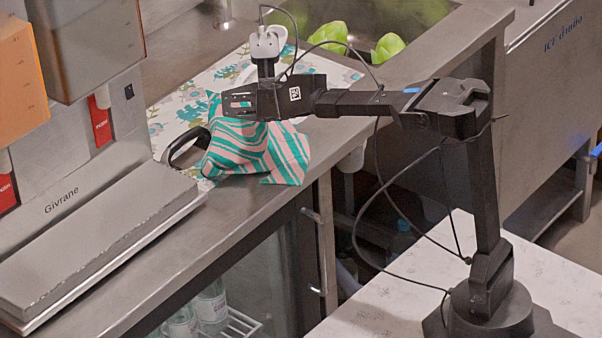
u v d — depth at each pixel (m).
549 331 1.970
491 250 1.915
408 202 3.420
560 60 2.972
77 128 2.024
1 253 1.989
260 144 2.253
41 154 1.982
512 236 2.233
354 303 2.122
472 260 1.920
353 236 1.902
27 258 1.989
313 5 2.765
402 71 2.452
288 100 1.965
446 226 2.264
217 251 2.090
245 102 2.328
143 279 2.025
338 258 3.428
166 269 2.041
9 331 1.949
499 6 2.622
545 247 3.416
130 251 2.039
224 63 2.505
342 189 3.339
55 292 1.939
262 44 2.080
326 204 2.346
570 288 2.121
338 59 2.499
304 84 1.946
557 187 3.435
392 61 2.482
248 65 2.494
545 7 2.859
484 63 2.694
